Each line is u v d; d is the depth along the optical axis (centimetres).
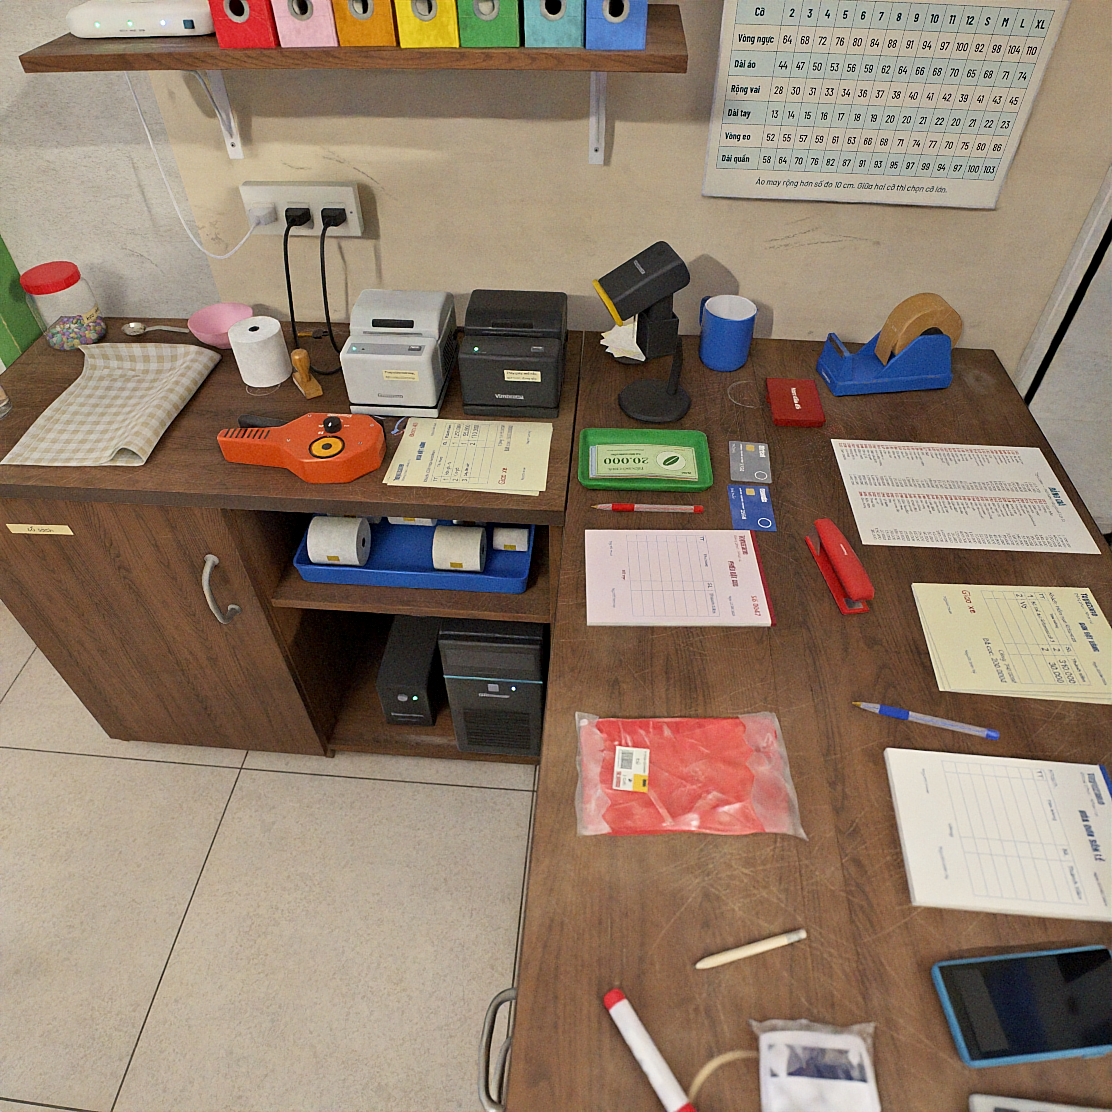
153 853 143.3
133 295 136.0
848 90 100.6
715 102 103.1
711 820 69.1
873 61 97.9
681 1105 53.4
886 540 94.9
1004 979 59.2
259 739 149.1
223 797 151.4
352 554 121.1
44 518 108.2
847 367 112.9
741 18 95.8
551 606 116.2
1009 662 81.6
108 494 103.0
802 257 122.0
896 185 108.7
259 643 125.9
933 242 118.4
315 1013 124.7
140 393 116.9
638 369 121.7
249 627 122.9
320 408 114.7
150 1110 114.8
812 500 100.1
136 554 112.2
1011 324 126.9
